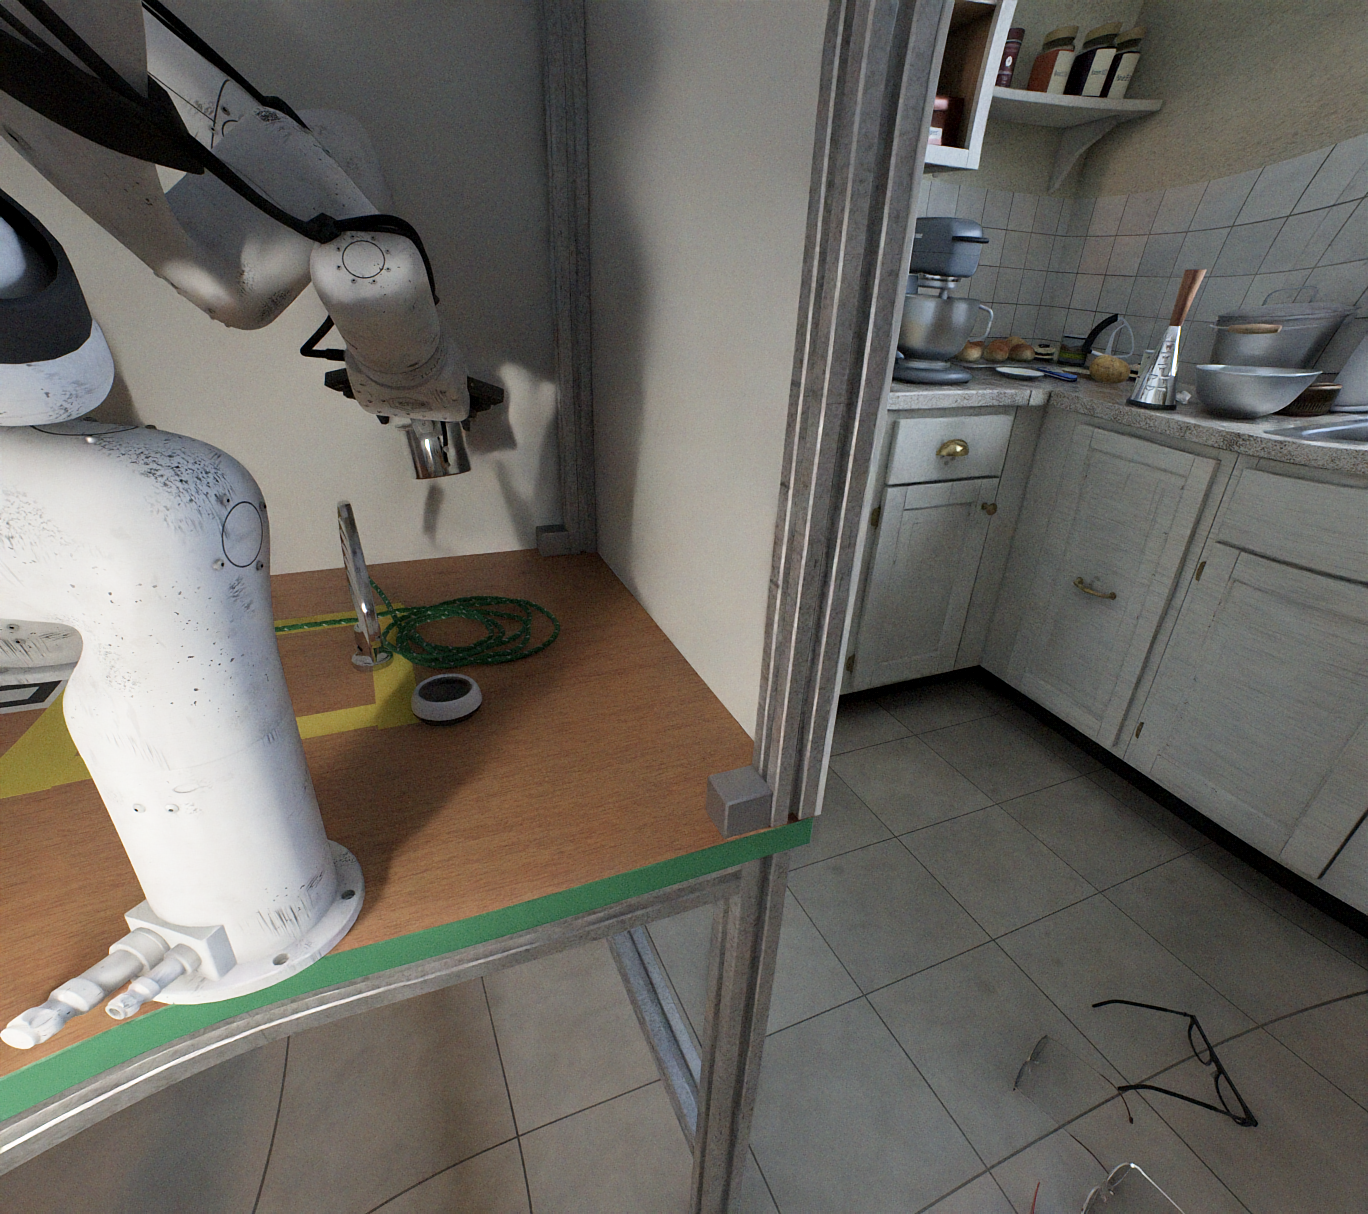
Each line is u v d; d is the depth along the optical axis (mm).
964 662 2146
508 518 1033
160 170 740
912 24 344
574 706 701
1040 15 2001
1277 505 1365
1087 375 2015
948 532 1854
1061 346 2248
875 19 335
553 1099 1090
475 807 569
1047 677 1937
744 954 639
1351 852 1367
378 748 629
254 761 383
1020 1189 1022
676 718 691
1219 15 1984
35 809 548
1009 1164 1045
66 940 452
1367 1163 1149
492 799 578
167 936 407
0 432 309
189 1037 440
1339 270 1772
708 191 585
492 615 864
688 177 614
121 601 309
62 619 325
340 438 901
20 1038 380
